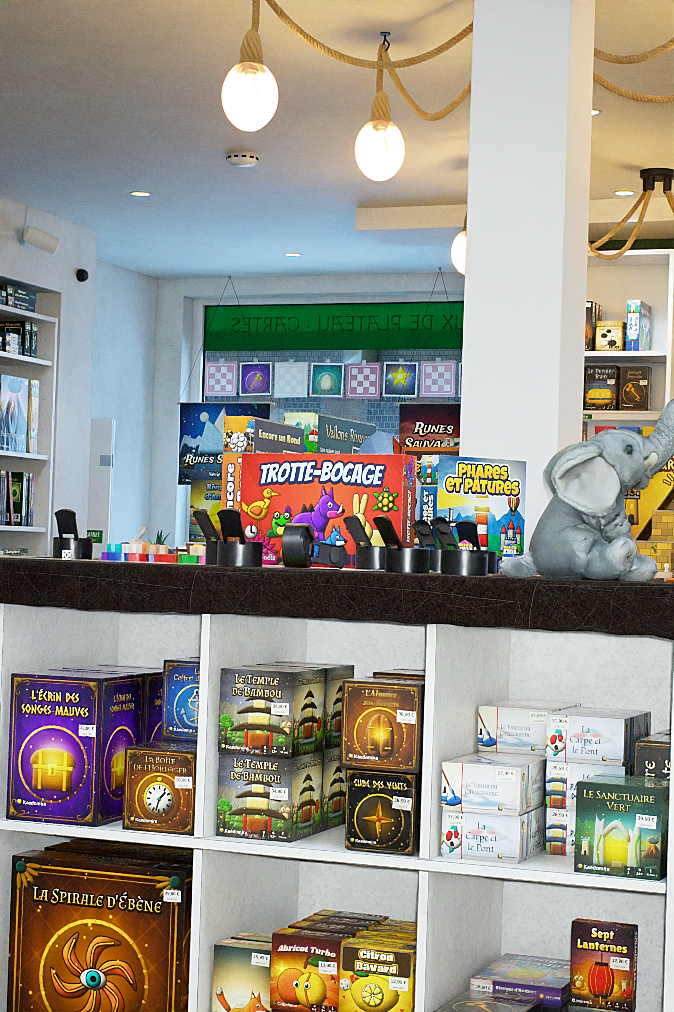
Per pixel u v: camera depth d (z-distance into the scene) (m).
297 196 7.410
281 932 2.777
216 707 2.827
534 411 3.705
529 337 3.713
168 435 9.784
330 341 9.632
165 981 2.833
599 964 2.776
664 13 4.776
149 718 3.036
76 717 2.884
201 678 2.804
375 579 2.688
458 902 2.800
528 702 2.953
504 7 3.753
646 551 3.895
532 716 2.825
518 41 3.740
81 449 8.293
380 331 9.536
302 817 2.821
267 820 2.793
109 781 2.906
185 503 9.854
